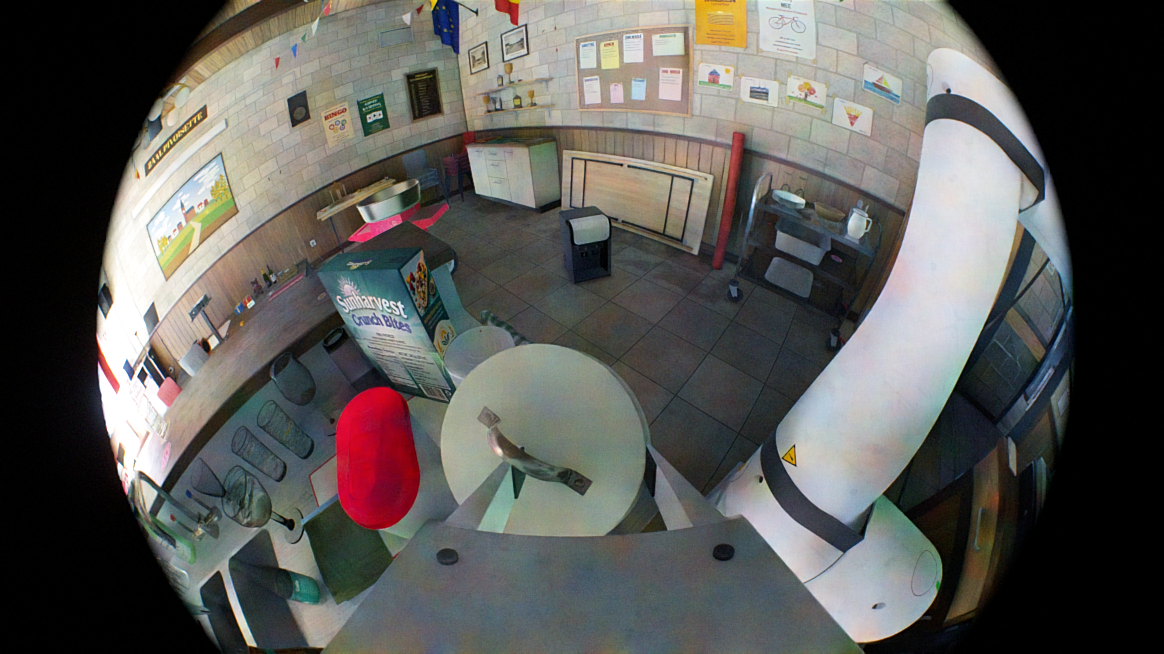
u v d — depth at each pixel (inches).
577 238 82.28
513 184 135.59
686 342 72.78
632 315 81.02
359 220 139.75
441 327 16.40
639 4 59.00
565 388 7.99
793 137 61.09
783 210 59.95
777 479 7.50
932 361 3.95
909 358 4.51
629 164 104.93
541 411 7.90
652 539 2.83
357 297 14.21
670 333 75.36
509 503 5.74
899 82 26.07
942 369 3.73
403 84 114.16
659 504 5.79
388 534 13.09
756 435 52.71
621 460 7.15
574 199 131.82
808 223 55.41
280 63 47.79
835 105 45.82
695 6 50.10
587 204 128.09
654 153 96.44
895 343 4.95
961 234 2.84
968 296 2.95
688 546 2.62
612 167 110.57
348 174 120.46
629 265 99.76
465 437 8.01
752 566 2.08
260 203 84.25
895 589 3.20
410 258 13.06
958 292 3.20
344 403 20.40
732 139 68.06
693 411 58.44
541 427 7.76
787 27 38.88
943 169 2.89
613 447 7.29
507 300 88.54
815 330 73.15
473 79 130.60
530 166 120.44
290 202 99.92
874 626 2.87
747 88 60.71
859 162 50.43
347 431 11.74
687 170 91.04
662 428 56.20
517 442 7.73
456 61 127.06
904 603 2.53
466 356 16.21
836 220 56.87
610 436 7.39
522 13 83.90
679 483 5.22
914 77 20.95
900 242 48.64
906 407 4.46
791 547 6.61
